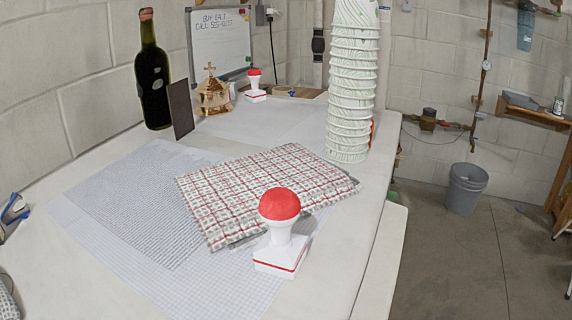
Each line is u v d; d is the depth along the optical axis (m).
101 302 0.244
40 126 0.546
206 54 1.088
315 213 0.385
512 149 1.636
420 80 1.739
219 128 0.653
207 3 1.028
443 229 1.572
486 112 1.629
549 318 0.883
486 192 1.846
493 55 1.452
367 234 0.352
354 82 0.438
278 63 1.721
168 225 0.362
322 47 1.619
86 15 0.587
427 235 1.539
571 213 1.251
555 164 1.507
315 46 1.615
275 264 0.284
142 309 0.246
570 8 1.034
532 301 1.005
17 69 0.448
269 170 0.447
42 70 0.516
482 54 1.484
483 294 1.121
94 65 0.663
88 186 0.439
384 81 1.762
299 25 1.886
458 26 1.477
